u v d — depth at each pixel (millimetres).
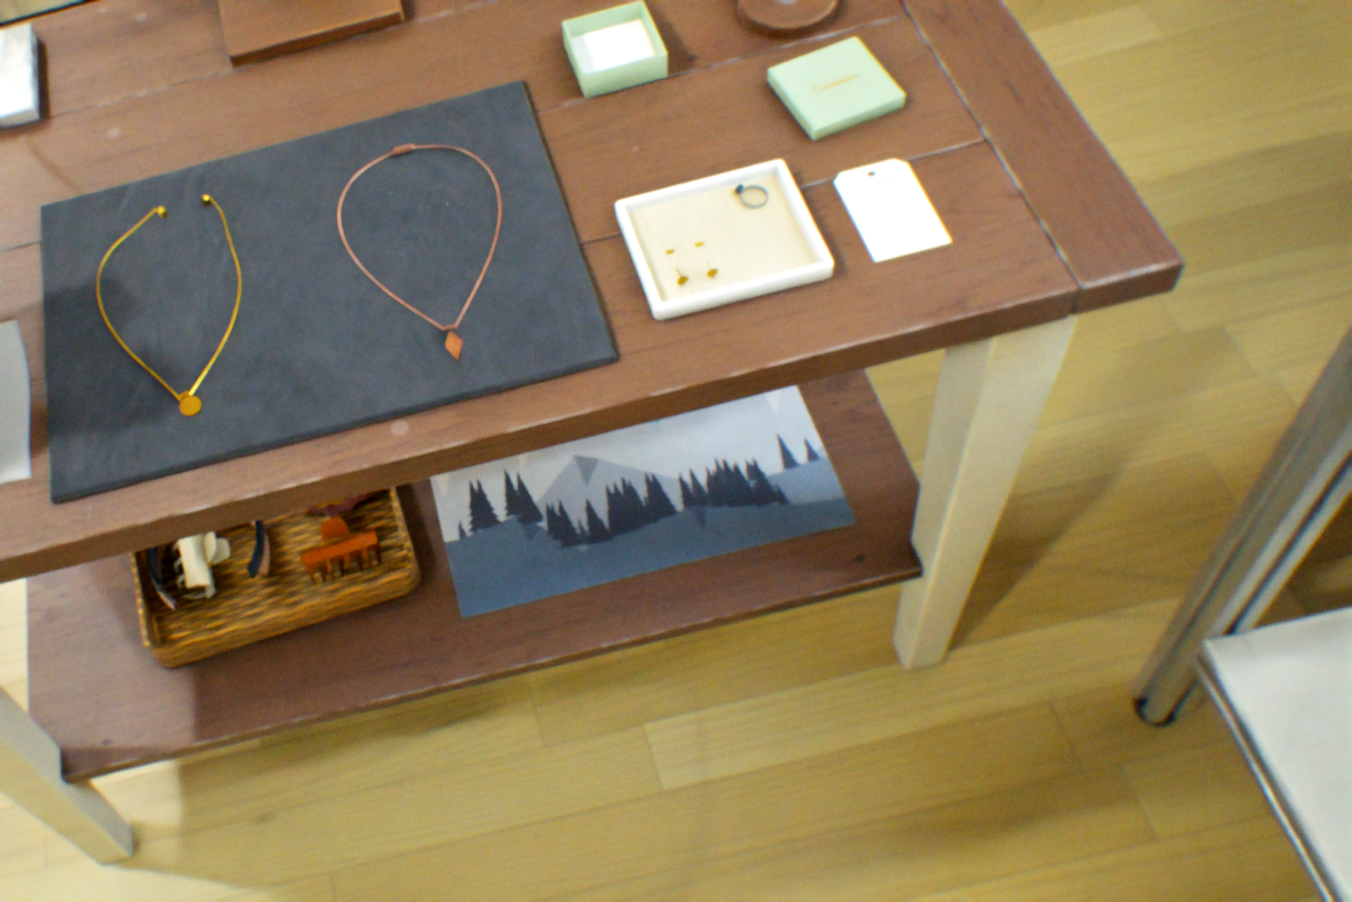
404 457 985
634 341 1005
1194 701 1465
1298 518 1143
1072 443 1725
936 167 1046
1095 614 1598
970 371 1128
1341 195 1859
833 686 1606
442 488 1572
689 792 1567
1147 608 1591
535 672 1682
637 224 1059
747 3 1164
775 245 1023
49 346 1095
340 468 989
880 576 1418
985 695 1568
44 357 1100
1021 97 1069
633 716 1629
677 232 1047
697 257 1030
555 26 1211
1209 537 1625
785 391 1563
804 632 1649
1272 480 1147
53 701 1509
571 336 1008
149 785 1690
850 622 1646
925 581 1420
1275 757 1257
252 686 1476
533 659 1436
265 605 1522
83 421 1046
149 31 1310
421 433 993
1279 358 1739
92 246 1150
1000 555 1659
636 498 1520
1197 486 1663
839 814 1524
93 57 1303
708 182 1058
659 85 1147
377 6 1245
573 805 1582
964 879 1463
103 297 1115
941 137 1061
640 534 1494
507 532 1525
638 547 1486
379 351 1032
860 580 1420
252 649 1501
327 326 1055
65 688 1516
